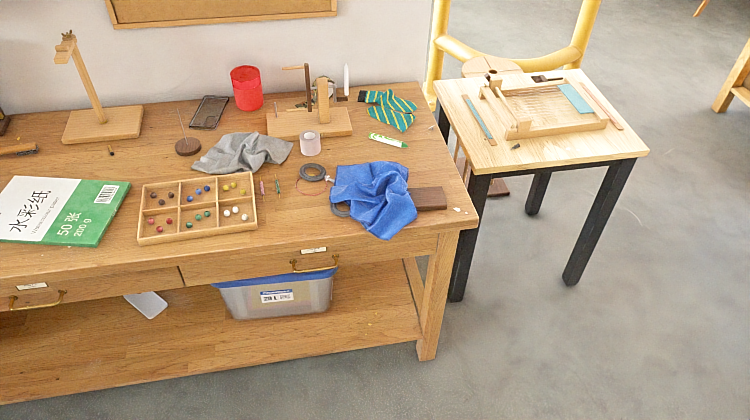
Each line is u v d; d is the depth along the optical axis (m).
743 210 2.486
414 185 1.420
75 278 1.219
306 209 1.346
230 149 1.484
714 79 3.294
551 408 1.791
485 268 2.203
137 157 1.469
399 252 1.449
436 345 1.839
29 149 1.456
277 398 1.790
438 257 1.494
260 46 1.595
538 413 1.778
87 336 1.742
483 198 1.685
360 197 1.340
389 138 1.532
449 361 1.902
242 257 1.276
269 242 1.266
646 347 1.964
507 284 2.148
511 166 1.587
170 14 1.468
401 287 1.914
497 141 1.660
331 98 1.694
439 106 1.908
